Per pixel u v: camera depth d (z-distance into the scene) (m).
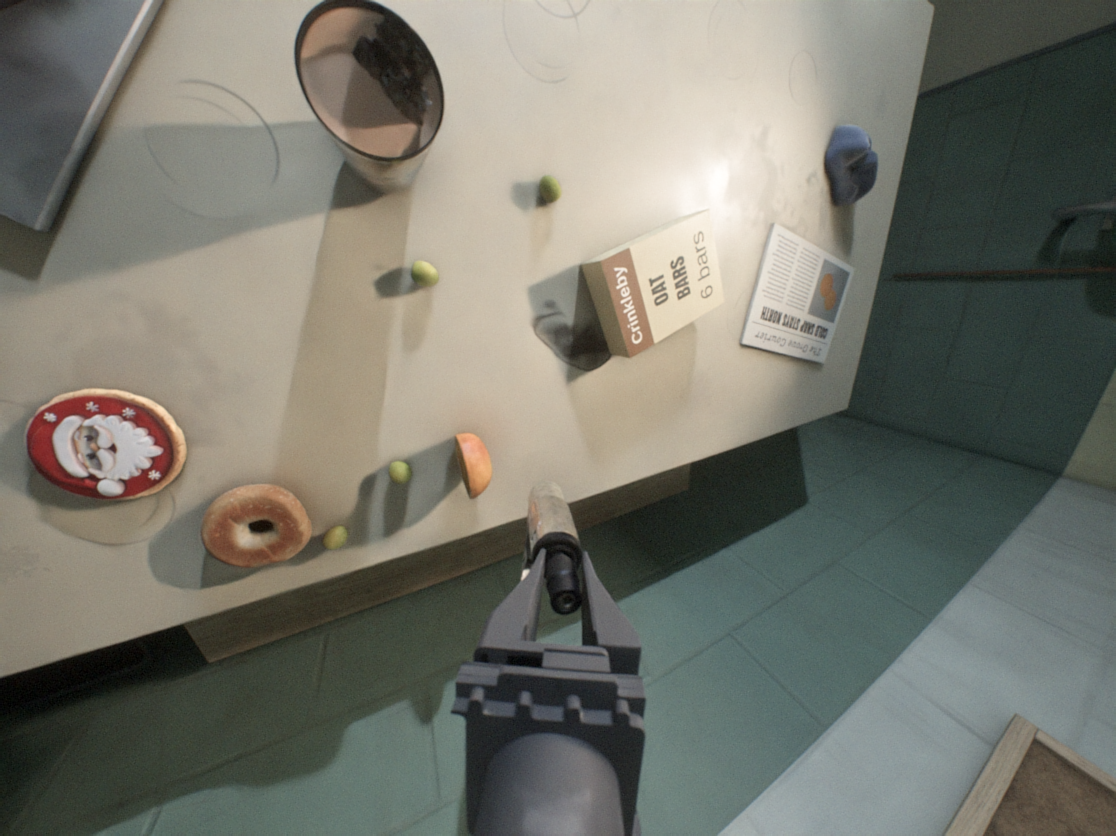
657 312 0.410
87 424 0.240
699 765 0.493
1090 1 0.898
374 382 0.338
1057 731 0.486
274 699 0.598
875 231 0.641
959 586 0.749
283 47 0.241
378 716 0.572
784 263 0.542
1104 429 1.028
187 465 0.288
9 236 0.207
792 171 0.501
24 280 0.216
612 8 0.330
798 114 0.475
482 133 0.316
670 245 0.391
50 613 0.271
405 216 0.309
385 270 0.315
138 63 0.211
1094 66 0.917
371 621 0.755
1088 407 1.050
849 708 0.547
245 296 0.275
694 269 0.416
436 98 0.202
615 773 0.131
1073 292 1.038
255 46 0.234
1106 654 0.580
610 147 0.372
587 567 0.208
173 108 0.225
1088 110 0.943
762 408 0.638
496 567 0.901
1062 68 0.967
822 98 0.486
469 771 0.134
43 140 0.197
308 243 0.283
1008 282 1.163
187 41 0.218
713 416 0.581
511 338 0.388
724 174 0.449
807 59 0.454
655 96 0.377
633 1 0.337
